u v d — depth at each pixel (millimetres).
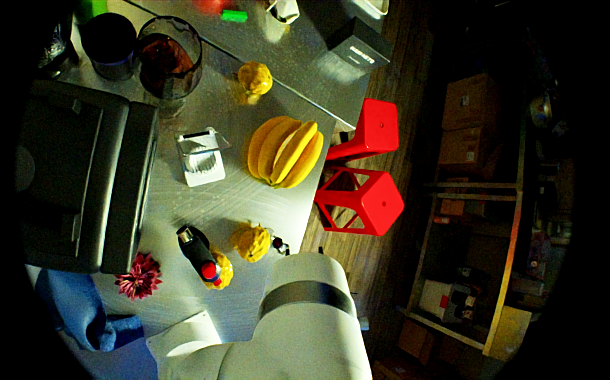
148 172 405
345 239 1708
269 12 558
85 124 229
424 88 2183
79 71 379
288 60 584
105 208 247
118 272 254
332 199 1330
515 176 2218
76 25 368
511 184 1490
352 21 578
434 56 2289
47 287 326
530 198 1495
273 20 564
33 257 205
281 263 221
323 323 141
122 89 416
